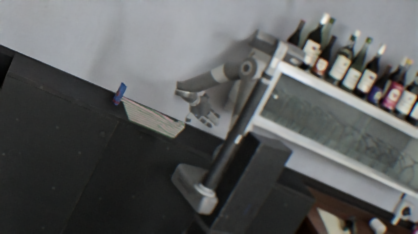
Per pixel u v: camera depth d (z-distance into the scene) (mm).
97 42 3168
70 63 3214
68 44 3187
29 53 3222
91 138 2947
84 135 2947
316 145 2814
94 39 3165
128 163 2965
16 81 2905
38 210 3086
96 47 3176
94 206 3049
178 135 3008
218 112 3206
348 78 2774
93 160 2979
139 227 3059
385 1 2934
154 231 3057
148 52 3155
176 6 3072
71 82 3123
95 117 2915
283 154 2252
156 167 2956
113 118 2908
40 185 3045
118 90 3055
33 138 2977
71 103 2908
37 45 3205
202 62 3139
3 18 3183
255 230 3002
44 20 3164
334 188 3253
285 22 3031
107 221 3066
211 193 2302
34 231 3124
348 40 3017
